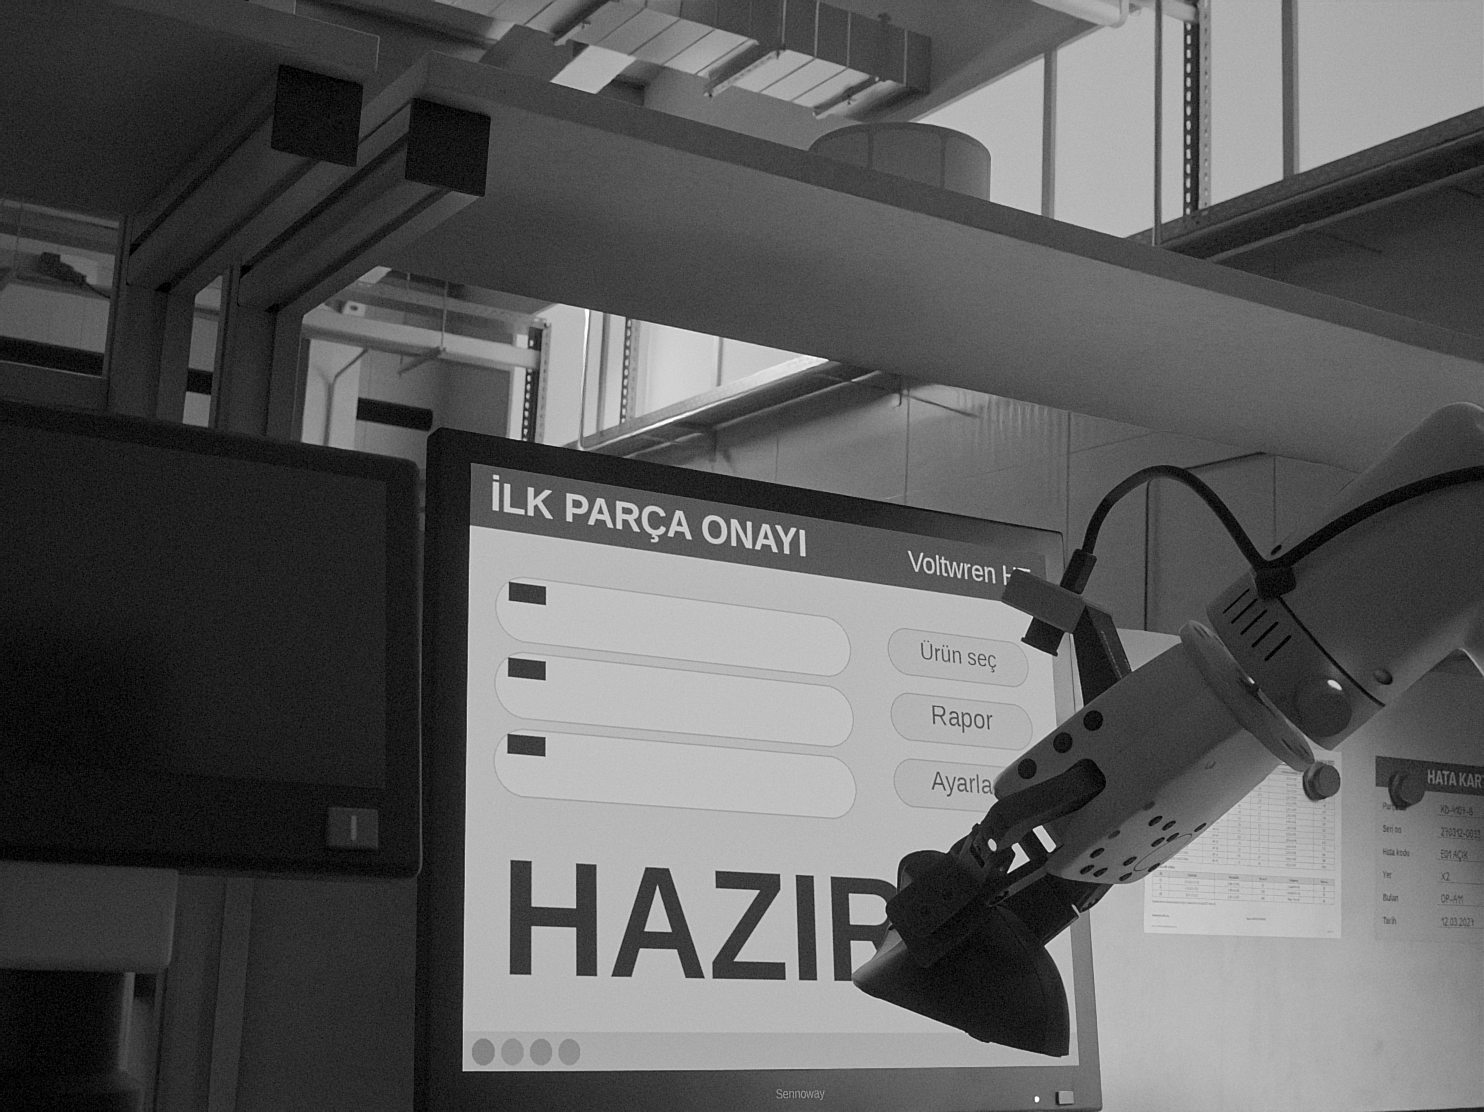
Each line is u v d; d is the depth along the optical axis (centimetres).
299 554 54.8
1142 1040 142.8
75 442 52.4
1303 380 132.6
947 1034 106.3
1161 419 145.4
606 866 98.2
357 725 54.0
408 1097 113.6
